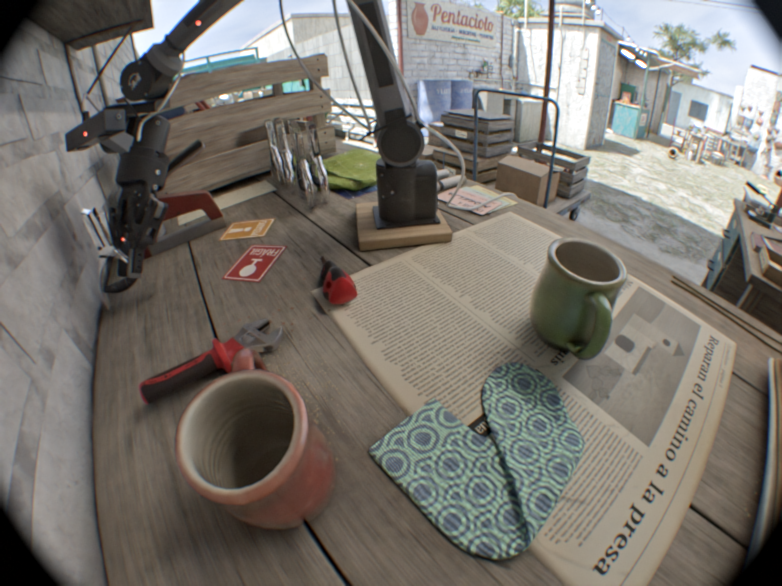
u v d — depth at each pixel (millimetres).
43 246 234
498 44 4180
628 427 204
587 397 234
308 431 142
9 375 125
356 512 176
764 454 141
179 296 369
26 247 197
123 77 260
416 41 3364
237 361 180
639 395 226
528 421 220
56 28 260
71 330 252
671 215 2545
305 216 544
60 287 255
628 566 119
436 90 3456
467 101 3793
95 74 579
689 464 162
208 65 3578
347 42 3923
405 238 432
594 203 2635
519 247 432
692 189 3361
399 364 280
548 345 282
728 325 273
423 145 383
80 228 361
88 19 298
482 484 184
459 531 159
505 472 189
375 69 329
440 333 309
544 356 276
